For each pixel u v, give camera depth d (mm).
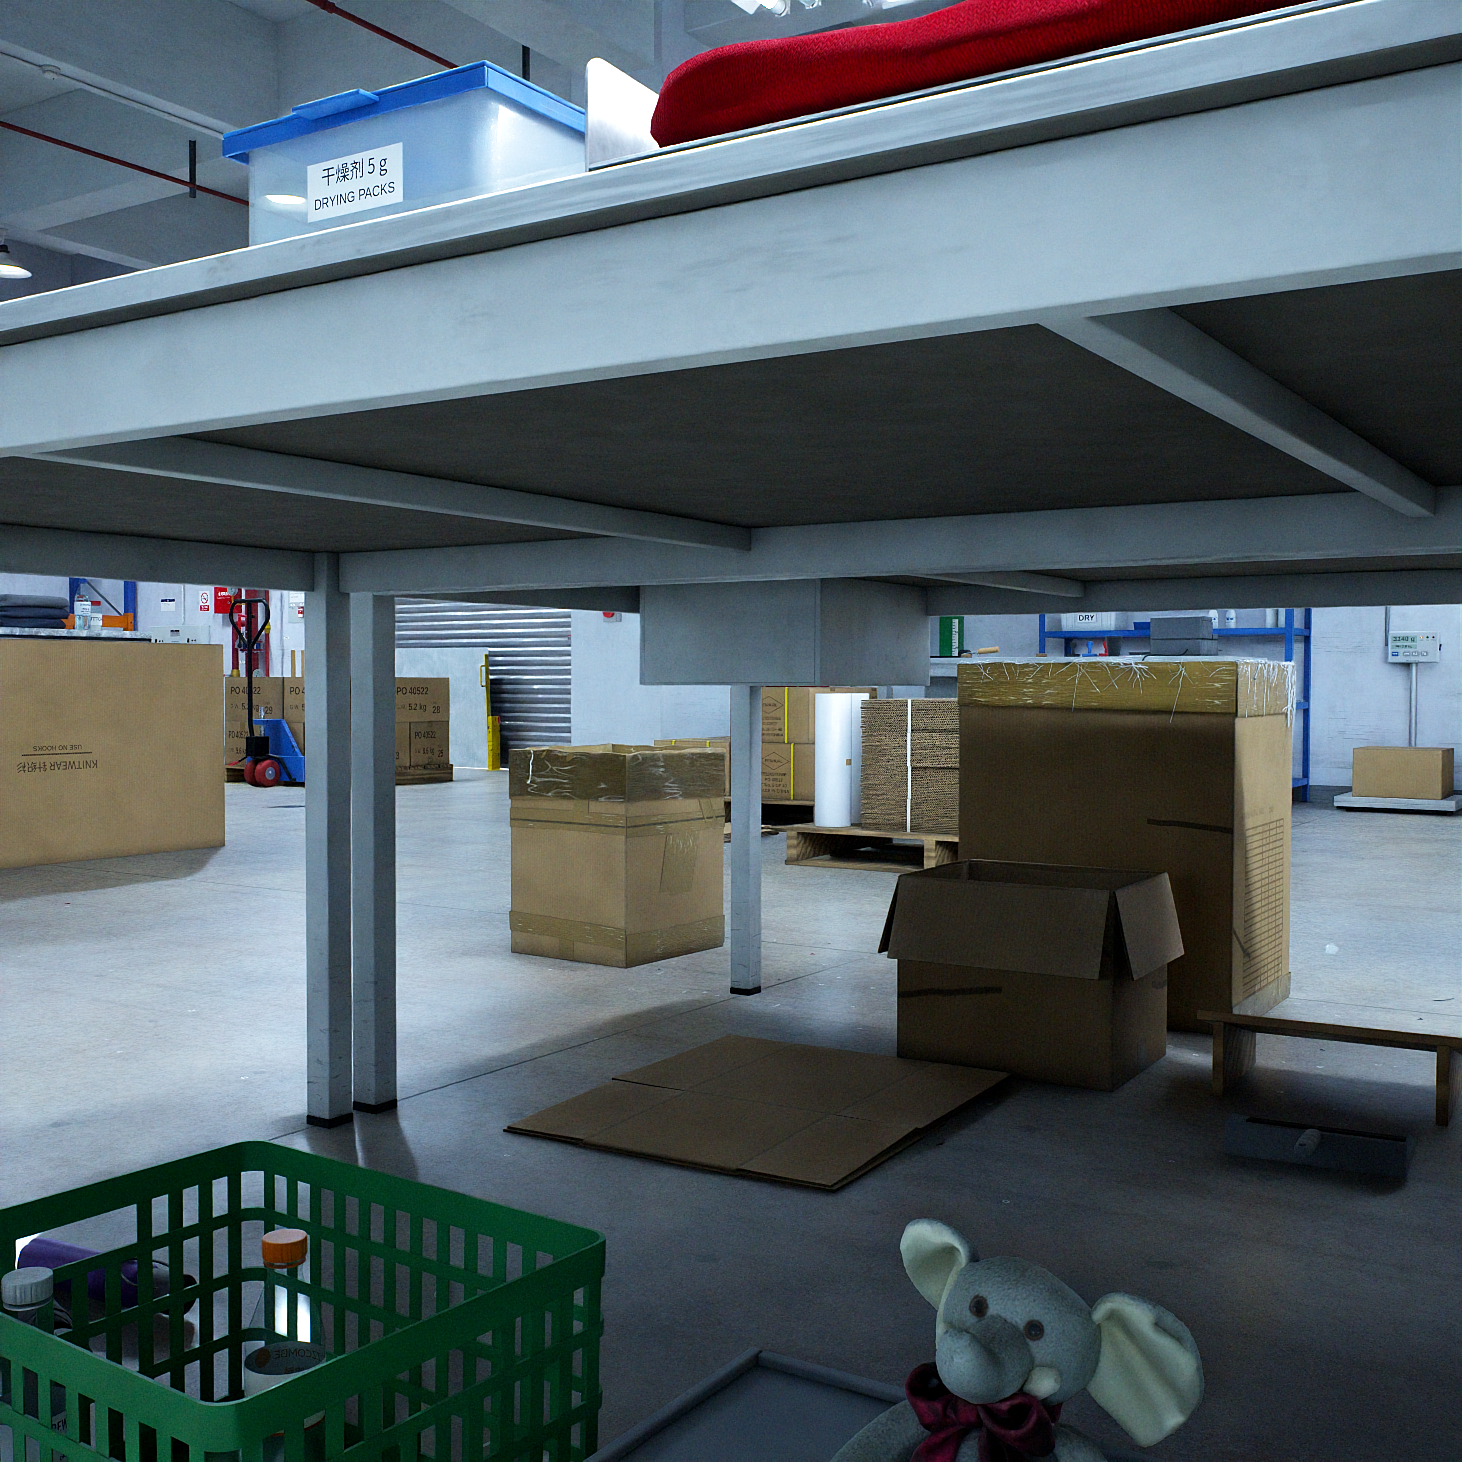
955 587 3147
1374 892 5130
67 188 11054
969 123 560
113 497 1668
